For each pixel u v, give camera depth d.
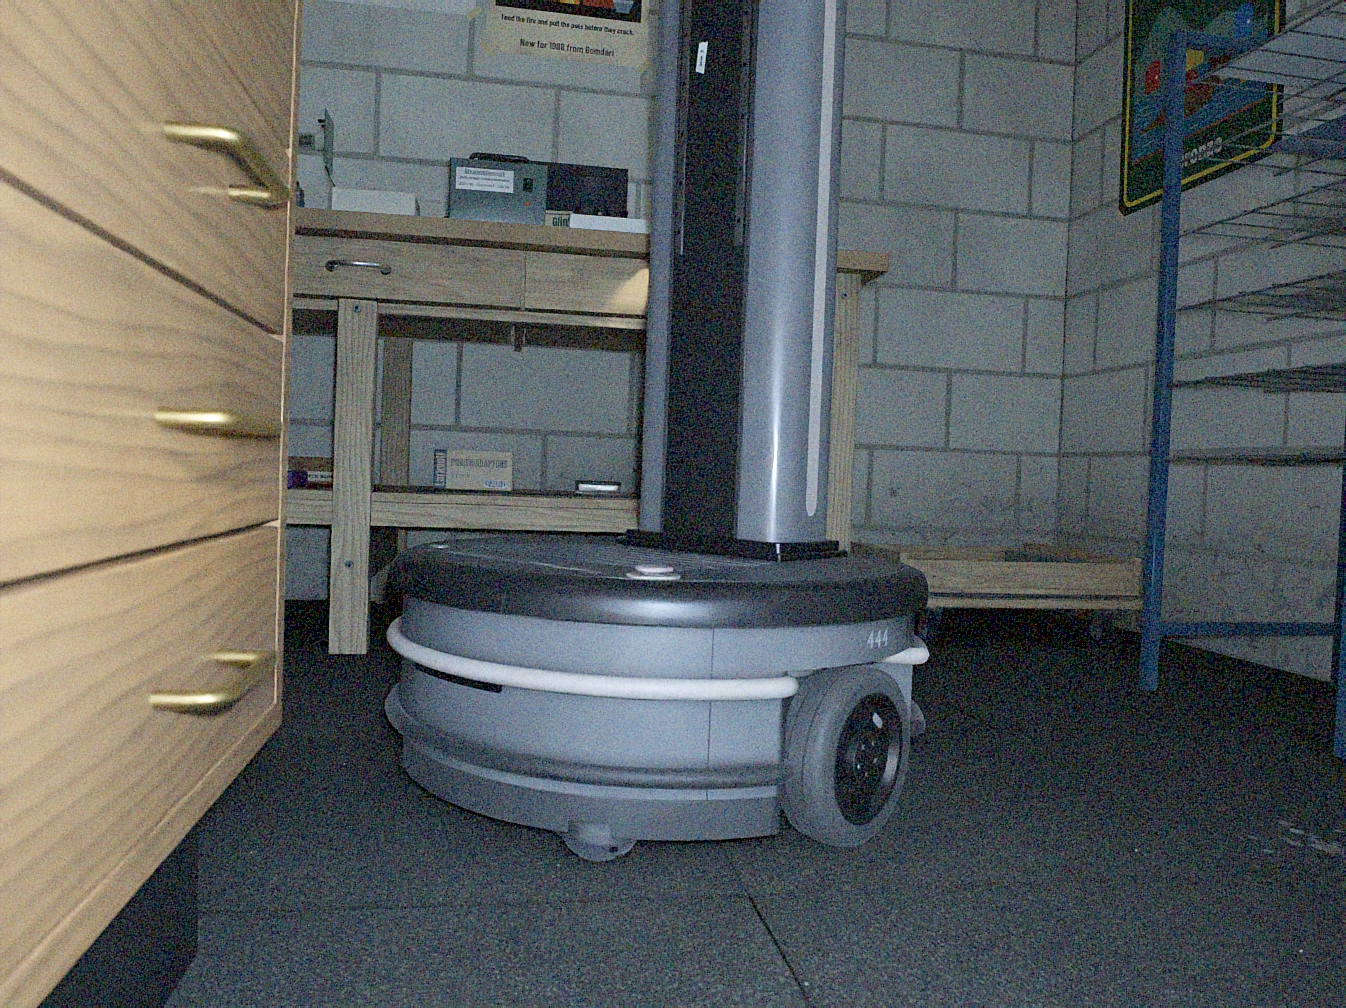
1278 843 0.963
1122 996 0.661
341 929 0.718
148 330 0.412
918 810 1.031
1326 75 1.587
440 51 2.429
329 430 2.416
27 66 0.299
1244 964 0.710
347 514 1.746
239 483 0.565
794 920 0.763
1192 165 2.236
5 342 0.294
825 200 1.101
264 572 0.632
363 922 0.731
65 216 0.348
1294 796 1.116
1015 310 2.719
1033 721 1.442
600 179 2.397
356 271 1.734
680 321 1.165
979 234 2.692
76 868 0.355
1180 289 2.272
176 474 0.455
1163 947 0.734
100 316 0.363
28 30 0.299
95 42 0.348
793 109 1.067
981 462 2.716
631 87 2.514
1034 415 2.738
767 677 0.834
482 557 0.968
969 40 2.668
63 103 0.325
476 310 1.792
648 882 0.825
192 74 0.455
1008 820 1.009
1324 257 1.861
